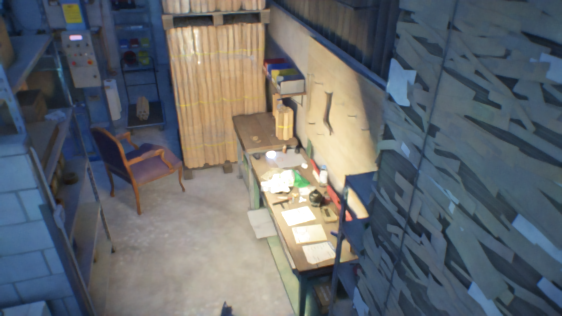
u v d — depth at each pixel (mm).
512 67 542
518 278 601
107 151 4031
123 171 4045
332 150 3122
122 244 3879
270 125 4323
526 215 558
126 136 4434
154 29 7942
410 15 751
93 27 7546
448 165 702
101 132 3858
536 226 545
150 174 4179
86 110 4942
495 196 609
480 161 627
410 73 771
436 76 698
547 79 497
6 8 6729
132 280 3506
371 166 2524
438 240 766
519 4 518
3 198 1958
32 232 2098
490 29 570
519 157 555
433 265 791
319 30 3282
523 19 516
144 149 4523
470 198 665
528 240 562
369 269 1082
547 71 495
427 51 713
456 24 632
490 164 607
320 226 2953
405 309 930
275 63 4117
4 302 2272
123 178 4181
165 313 3225
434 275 809
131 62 7878
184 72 4173
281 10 4025
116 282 3485
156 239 3944
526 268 584
